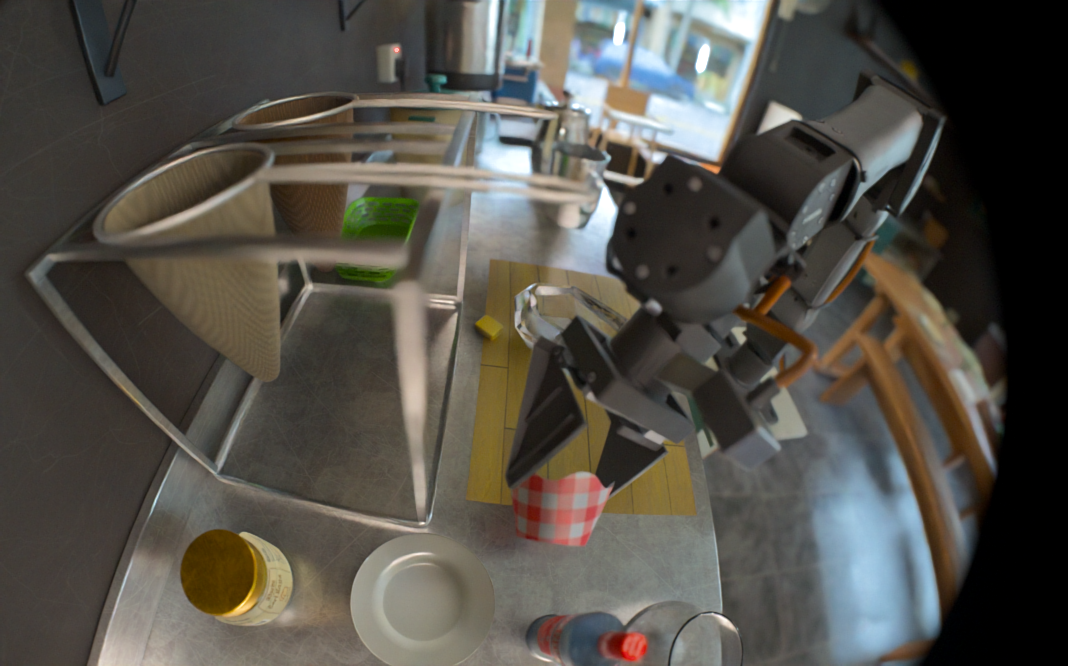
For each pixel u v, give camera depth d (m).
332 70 0.478
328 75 0.471
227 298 0.182
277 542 0.300
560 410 0.227
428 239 0.116
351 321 0.471
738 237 0.110
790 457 1.214
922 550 0.731
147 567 0.240
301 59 0.385
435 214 0.127
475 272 0.544
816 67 1.363
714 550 0.283
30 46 0.084
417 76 1.024
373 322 0.470
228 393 0.369
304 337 0.454
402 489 0.334
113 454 0.226
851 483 1.079
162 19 0.168
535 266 0.555
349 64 0.530
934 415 1.245
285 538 0.303
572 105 0.645
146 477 0.264
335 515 0.320
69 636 0.151
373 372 0.420
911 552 0.754
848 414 1.333
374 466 0.349
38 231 0.140
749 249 0.120
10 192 0.113
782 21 1.242
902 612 0.595
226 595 0.205
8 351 0.132
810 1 0.992
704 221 0.122
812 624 0.743
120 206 0.158
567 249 0.592
